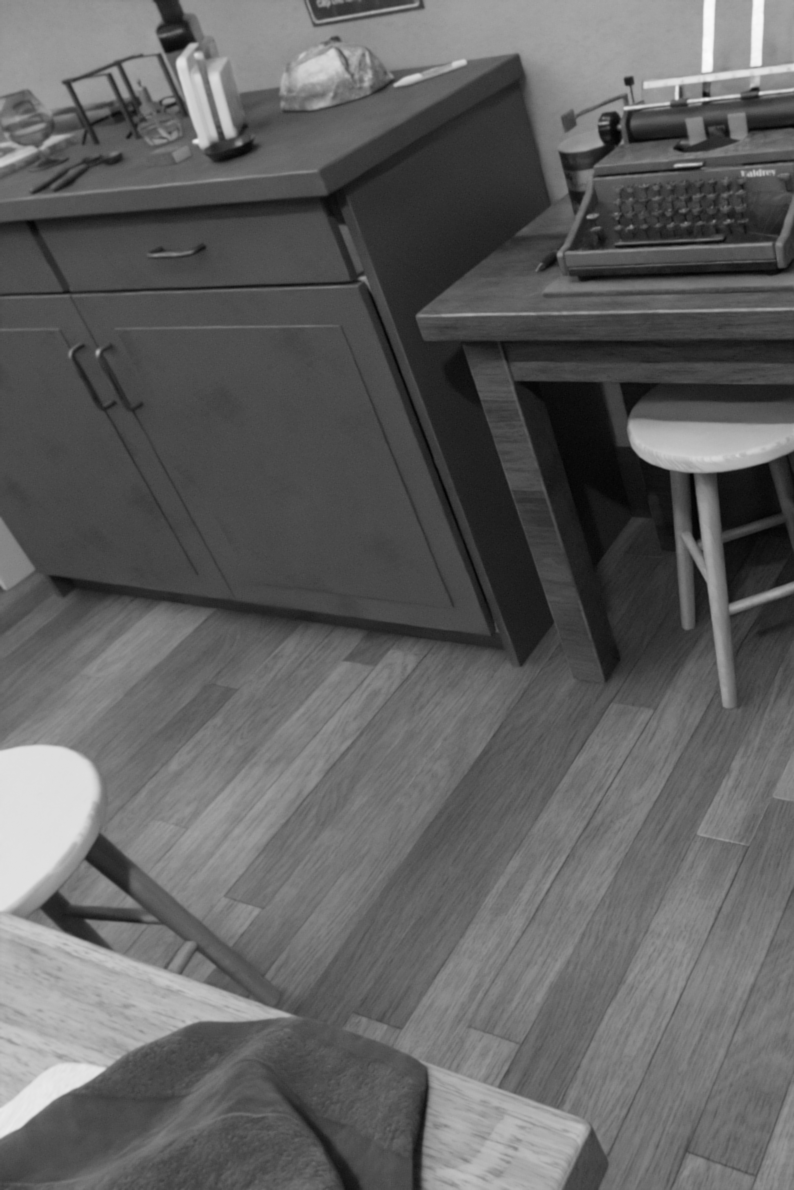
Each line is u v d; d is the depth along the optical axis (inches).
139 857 71.13
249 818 71.89
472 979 58.37
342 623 87.02
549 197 76.35
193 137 70.06
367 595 79.02
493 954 59.36
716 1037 52.85
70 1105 20.41
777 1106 49.57
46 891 44.59
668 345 56.13
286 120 68.03
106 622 95.43
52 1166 19.83
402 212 62.53
